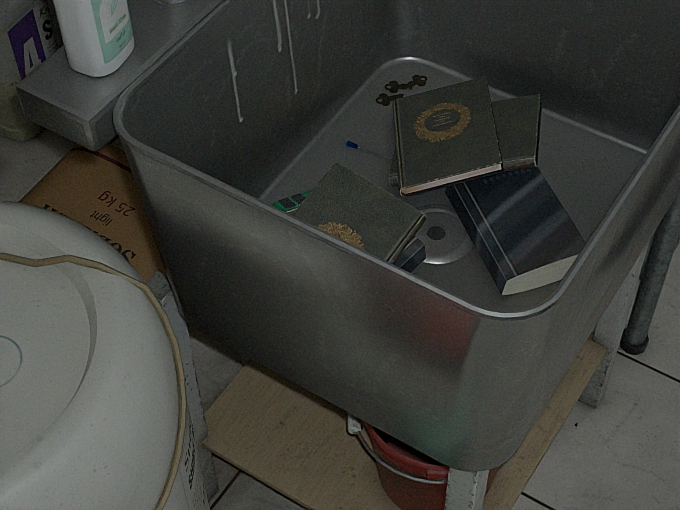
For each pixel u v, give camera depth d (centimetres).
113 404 109.8
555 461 189.9
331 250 108.9
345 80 161.0
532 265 140.1
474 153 146.8
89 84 121.4
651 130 154.3
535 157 147.1
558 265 140.9
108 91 120.7
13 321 117.5
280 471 170.1
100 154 220.1
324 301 116.9
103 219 209.1
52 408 111.0
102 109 119.5
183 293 135.0
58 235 121.9
